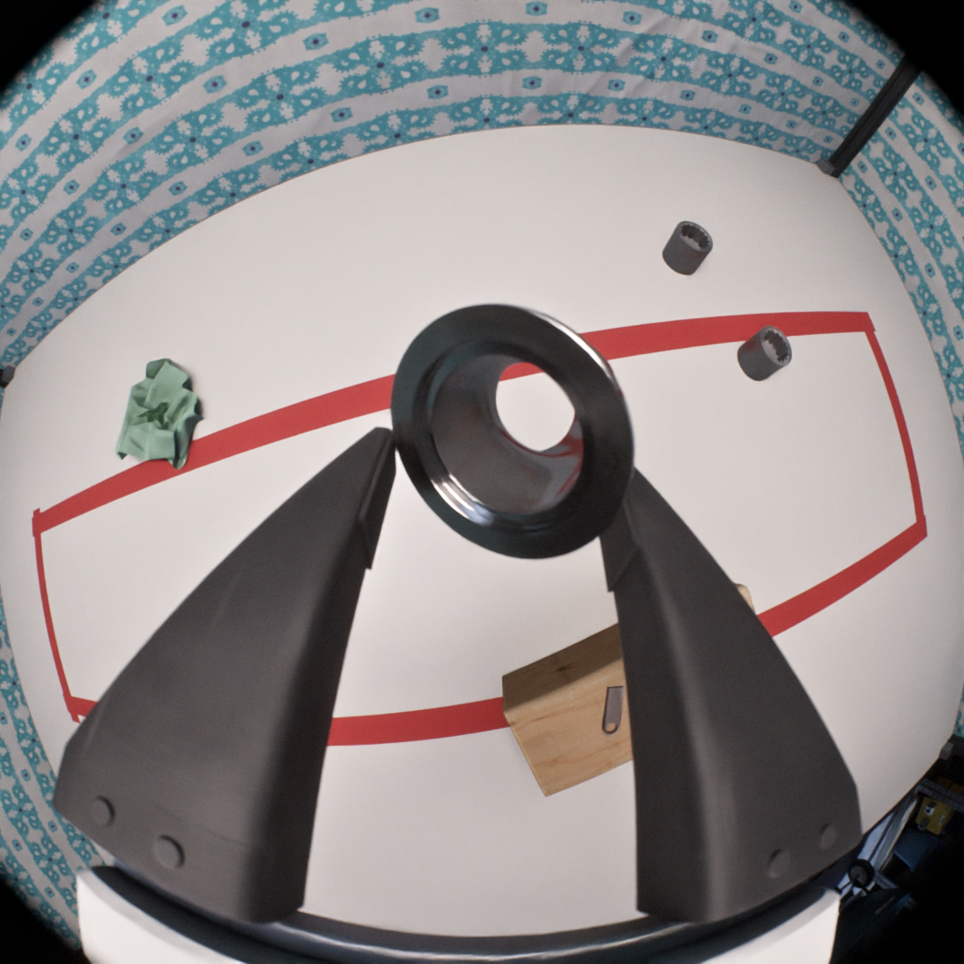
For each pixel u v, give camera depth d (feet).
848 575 1.075
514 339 0.224
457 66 0.983
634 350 1.211
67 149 0.536
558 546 0.273
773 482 1.139
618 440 0.217
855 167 1.108
